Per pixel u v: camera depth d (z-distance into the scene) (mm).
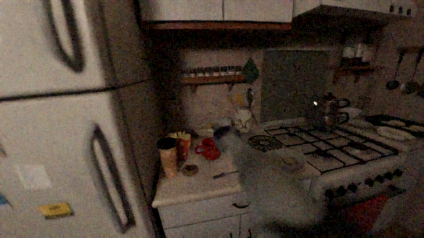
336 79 1140
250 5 592
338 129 1023
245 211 616
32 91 272
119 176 365
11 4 222
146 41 703
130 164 379
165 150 542
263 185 164
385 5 549
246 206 572
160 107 941
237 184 544
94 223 399
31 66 258
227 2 574
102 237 421
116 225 348
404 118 1022
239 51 961
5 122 277
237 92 1049
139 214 417
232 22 619
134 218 417
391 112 1101
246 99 989
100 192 308
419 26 877
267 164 185
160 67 907
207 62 948
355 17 644
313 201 141
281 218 131
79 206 372
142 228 435
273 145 778
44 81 270
